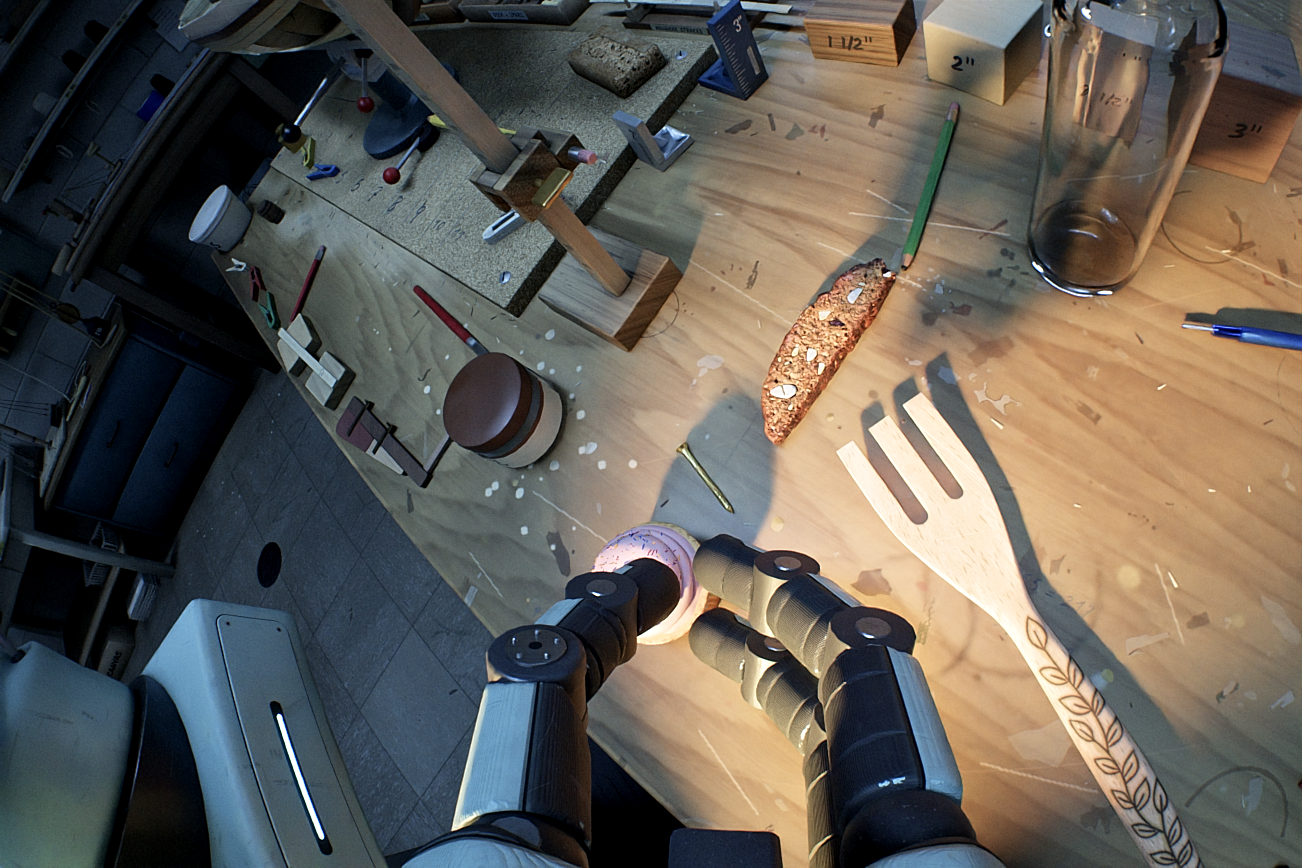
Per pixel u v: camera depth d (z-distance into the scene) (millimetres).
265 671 296
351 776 1288
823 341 313
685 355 364
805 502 302
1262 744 166
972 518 258
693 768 274
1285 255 226
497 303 426
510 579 358
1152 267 262
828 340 312
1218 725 180
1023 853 199
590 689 157
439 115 235
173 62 1619
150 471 1866
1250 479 209
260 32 355
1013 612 234
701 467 333
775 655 180
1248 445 214
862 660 129
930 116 352
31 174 1330
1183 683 195
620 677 308
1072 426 257
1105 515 237
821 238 354
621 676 308
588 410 379
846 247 344
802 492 305
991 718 229
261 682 288
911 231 322
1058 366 270
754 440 326
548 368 405
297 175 707
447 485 407
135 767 212
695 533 321
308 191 707
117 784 202
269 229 724
